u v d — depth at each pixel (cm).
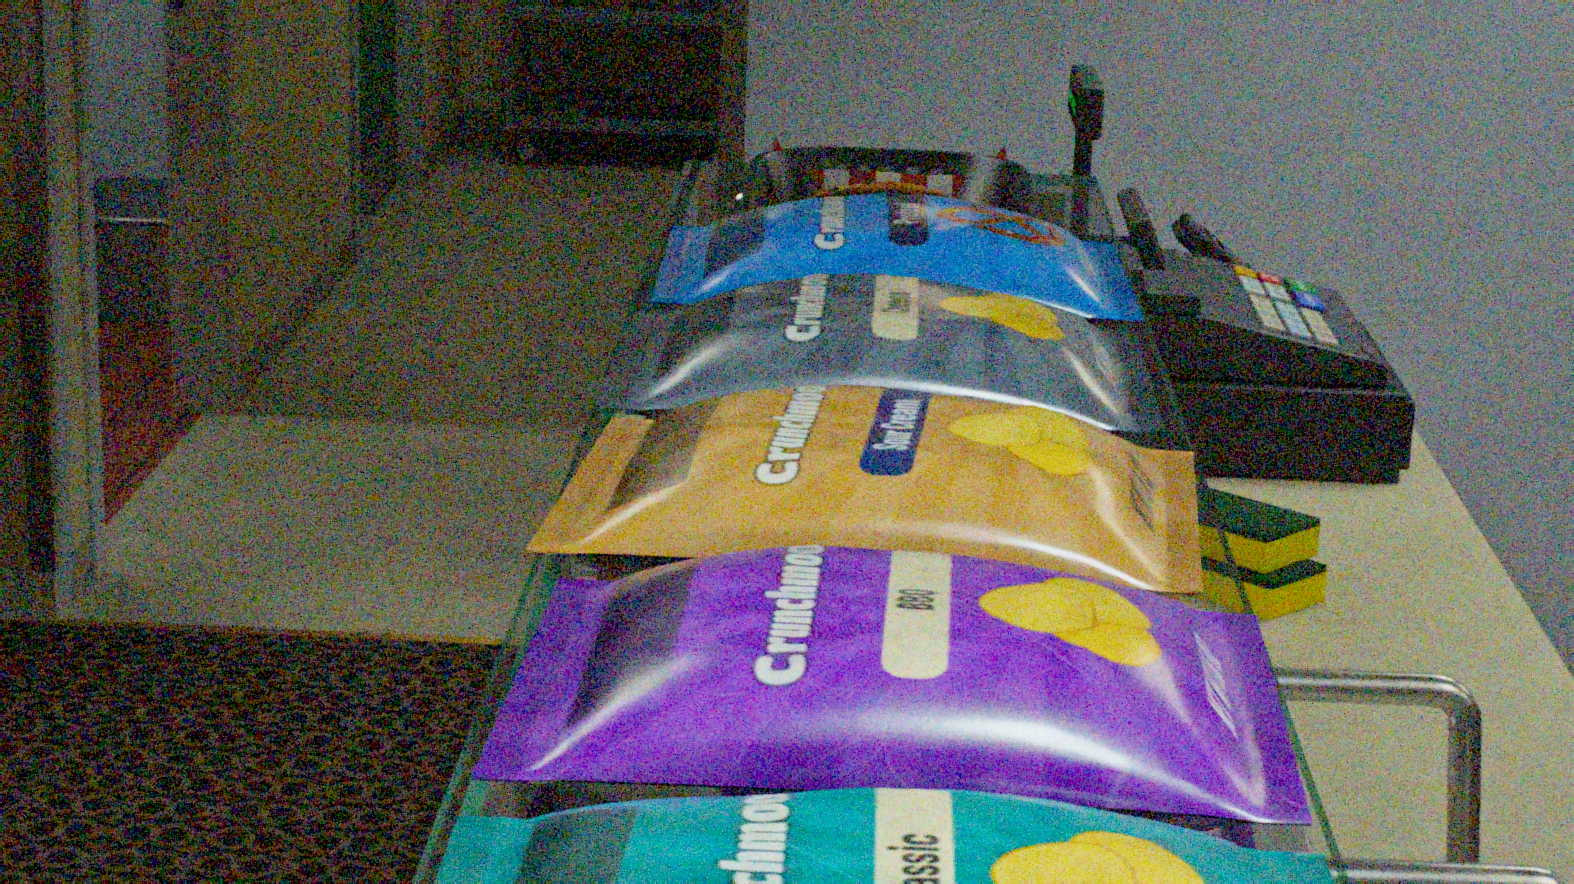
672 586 72.5
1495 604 285.8
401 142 935.7
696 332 100.0
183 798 456.1
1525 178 499.7
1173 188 502.5
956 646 68.1
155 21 791.0
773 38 497.9
